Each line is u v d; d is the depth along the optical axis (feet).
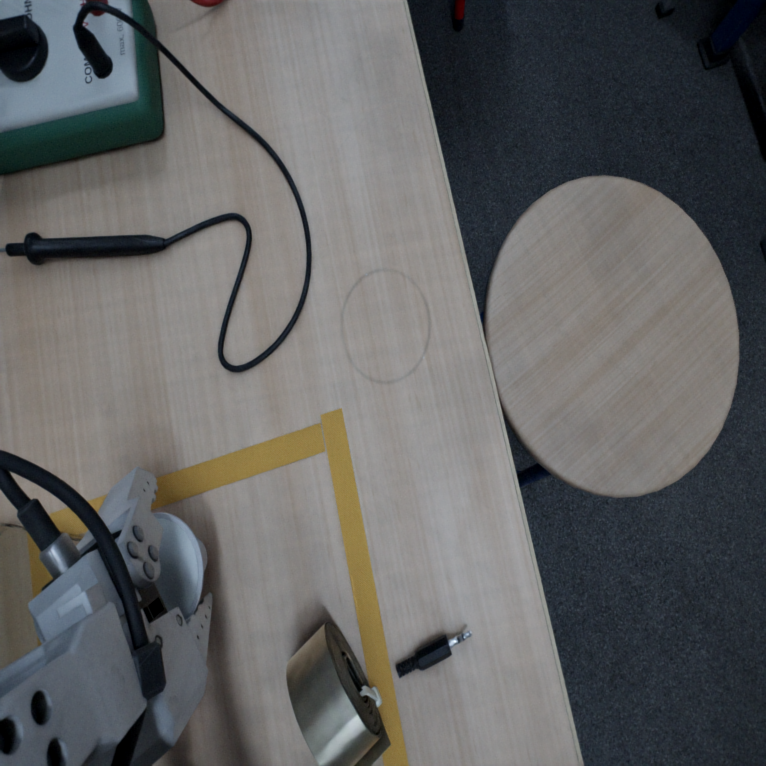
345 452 0.953
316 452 0.954
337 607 0.917
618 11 4.289
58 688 0.378
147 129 1.001
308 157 1.038
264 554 0.932
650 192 1.914
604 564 3.680
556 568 3.683
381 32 1.074
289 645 0.909
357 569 0.924
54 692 0.372
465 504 0.937
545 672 0.894
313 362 0.979
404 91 1.054
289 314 0.994
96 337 0.995
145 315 1.000
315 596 0.920
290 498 0.945
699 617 3.617
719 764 3.484
